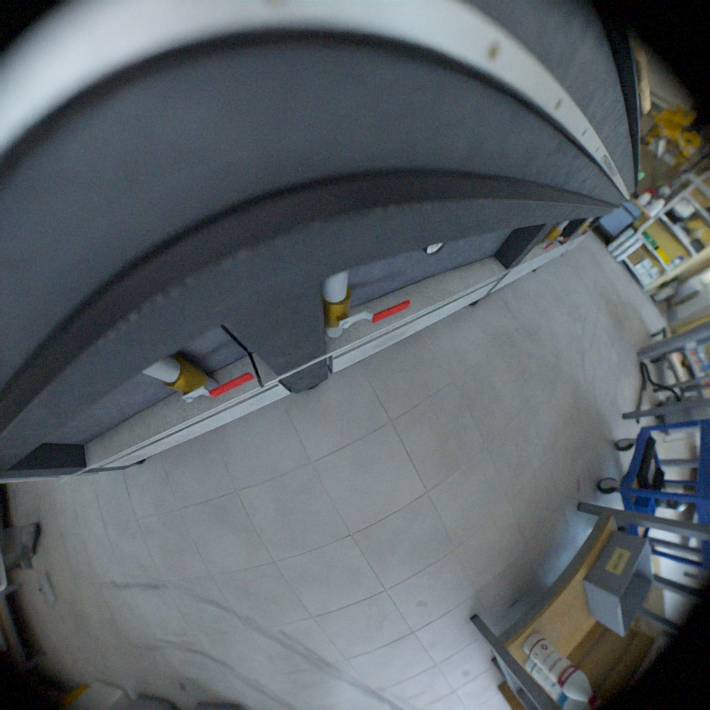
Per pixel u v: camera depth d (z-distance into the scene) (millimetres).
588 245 1285
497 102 59
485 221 207
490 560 447
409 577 464
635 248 938
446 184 112
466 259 520
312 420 689
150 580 404
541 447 598
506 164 118
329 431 676
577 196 179
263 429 678
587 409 629
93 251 61
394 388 723
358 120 70
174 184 64
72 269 58
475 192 127
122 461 425
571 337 791
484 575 423
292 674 268
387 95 58
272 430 677
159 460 619
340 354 510
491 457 610
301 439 668
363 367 752
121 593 338
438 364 750
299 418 692
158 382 350
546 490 521
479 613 347
